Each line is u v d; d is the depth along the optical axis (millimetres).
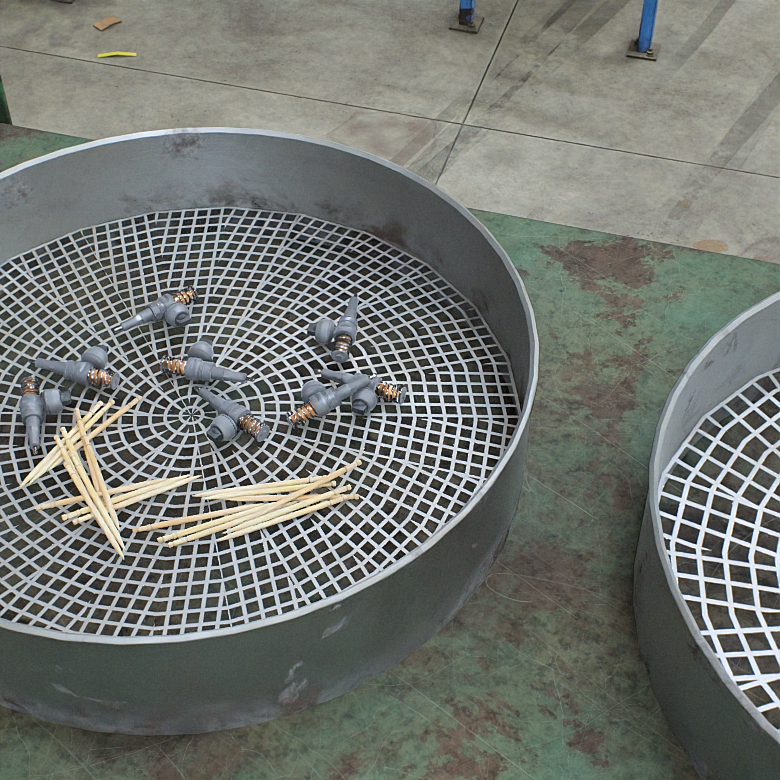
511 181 2902
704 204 2845
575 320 774
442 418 723
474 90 3134
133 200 802
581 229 829
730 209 2833
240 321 746
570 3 3391
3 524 675
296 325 743
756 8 3370
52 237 794
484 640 627
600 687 610
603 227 2795
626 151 2972
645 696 607
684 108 3081
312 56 3234
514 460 628
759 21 3329
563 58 3223
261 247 819
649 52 3212
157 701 575
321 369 748
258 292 791
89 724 593
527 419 622
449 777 580
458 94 3124
